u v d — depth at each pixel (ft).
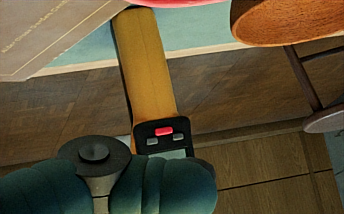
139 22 2.168
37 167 0.473
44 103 11.638
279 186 15.600
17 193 0.451
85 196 0.466
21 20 1.818
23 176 0.461
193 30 2.466
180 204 0.469
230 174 15.445
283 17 2.166
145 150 2.087
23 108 11.639
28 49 1.990
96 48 2.428
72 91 11.411
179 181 0.471
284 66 12.541
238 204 15.315
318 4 2.167
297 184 15.693
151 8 2.234
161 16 2.304
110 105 12.450
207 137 15.496
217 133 15.564
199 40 2.561
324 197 15.739
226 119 14.881
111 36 2.364
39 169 0.470
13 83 10.564
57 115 12.328
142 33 2.158
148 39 2.155
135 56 2.138
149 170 0.476
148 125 2.096
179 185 0.470
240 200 15.347
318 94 14.655
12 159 14.198
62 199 0.459
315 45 11.887
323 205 15.688
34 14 1.804
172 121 2.110
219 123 15.048
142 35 2.156
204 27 2.462
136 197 0.472
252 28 2.115
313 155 15.938
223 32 2.540
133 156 0.488
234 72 12.260
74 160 0.478
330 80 13.926
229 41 2.632
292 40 2.171
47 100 11.540
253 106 14.429
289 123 15.957
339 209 15.738
